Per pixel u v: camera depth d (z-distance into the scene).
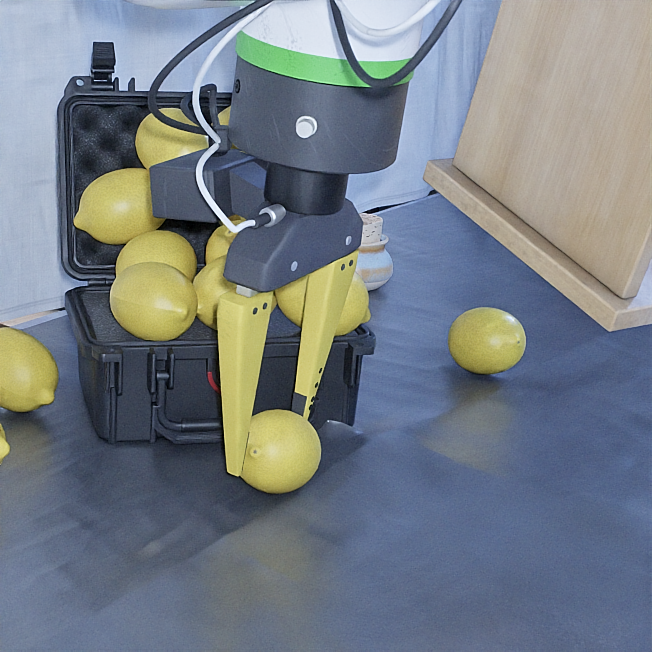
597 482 1.045
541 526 0.972
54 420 1.095
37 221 1.311
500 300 1.453
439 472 1.037
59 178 1.161
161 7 0.768
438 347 1.306
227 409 0.926
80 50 1.304
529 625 0.847
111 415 1.051
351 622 0.838
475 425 1.131
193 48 0.780
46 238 1.323
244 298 0.891
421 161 1.840
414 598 0.869
